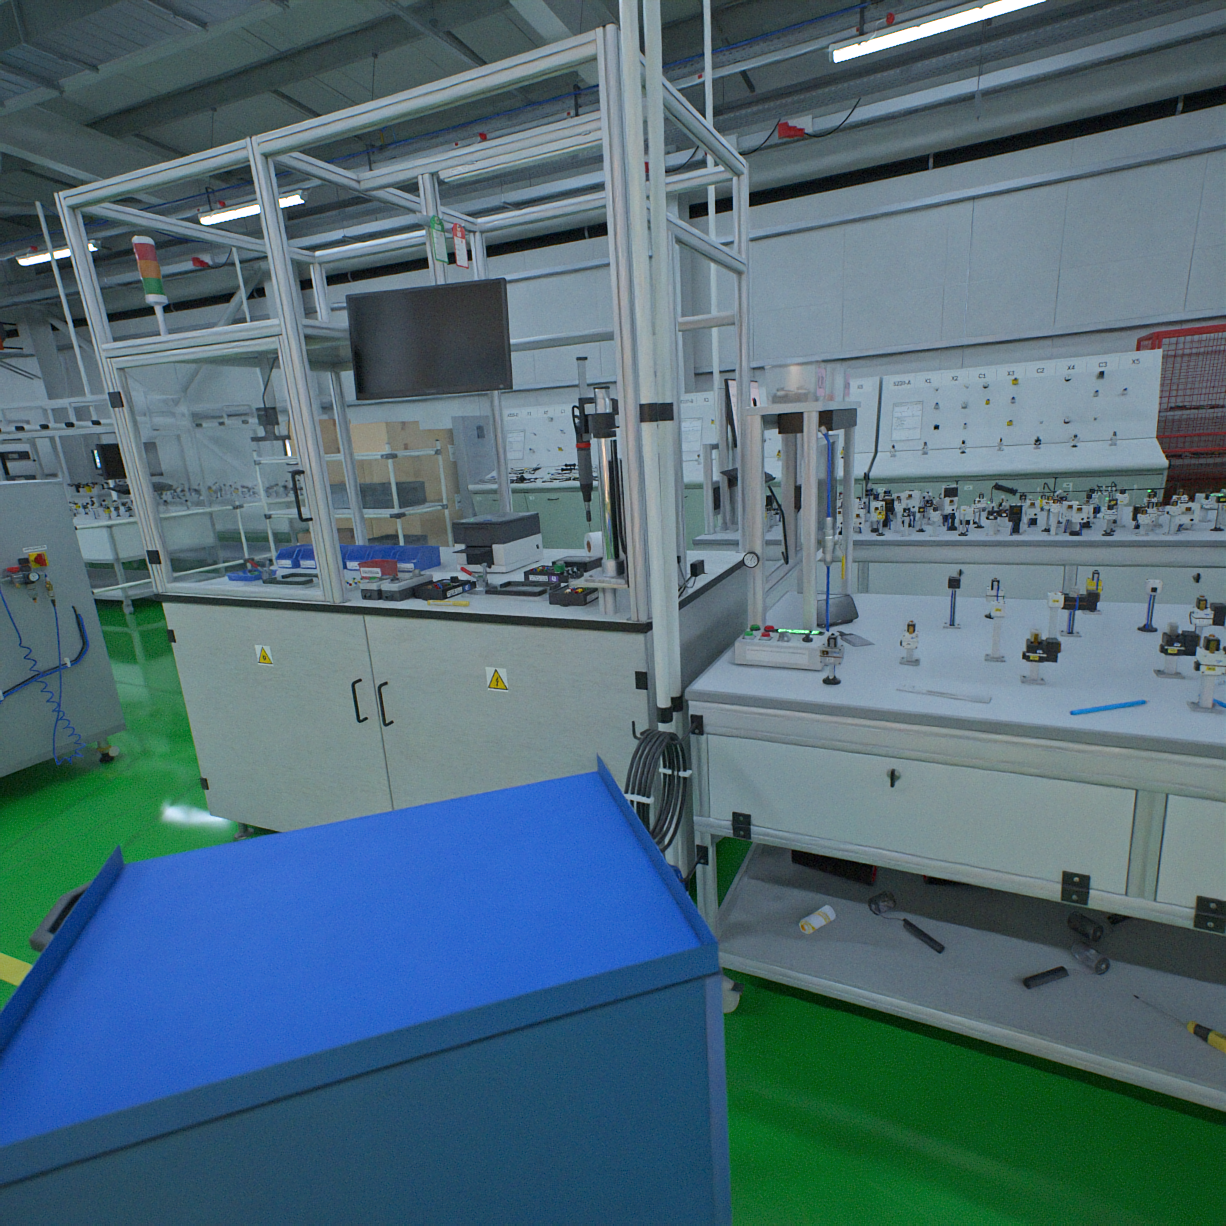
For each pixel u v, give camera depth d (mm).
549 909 893
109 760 3755
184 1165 660
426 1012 750
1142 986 1670
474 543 2605
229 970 833
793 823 1672
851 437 2334
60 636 3493
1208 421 6807
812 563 1877
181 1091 646
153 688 4864
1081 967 1730
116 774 3595
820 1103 1653
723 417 3747
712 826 1771
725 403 3728
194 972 835
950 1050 1768
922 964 1759
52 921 970
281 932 889
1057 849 1445
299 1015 760
